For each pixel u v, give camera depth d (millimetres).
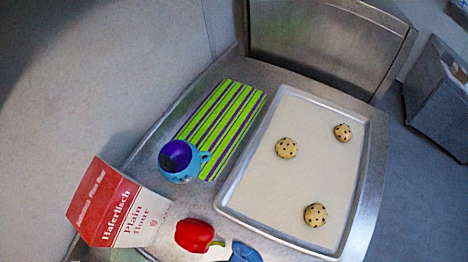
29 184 178
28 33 116
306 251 289
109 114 348
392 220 924
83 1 182
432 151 1147
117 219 215
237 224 358
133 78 373
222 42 636
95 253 303
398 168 1158
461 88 568
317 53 539
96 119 319
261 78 603
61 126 241
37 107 181
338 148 430
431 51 898
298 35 527
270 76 606
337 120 479
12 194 132
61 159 255
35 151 191
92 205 193
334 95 539
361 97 552
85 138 305
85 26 213
